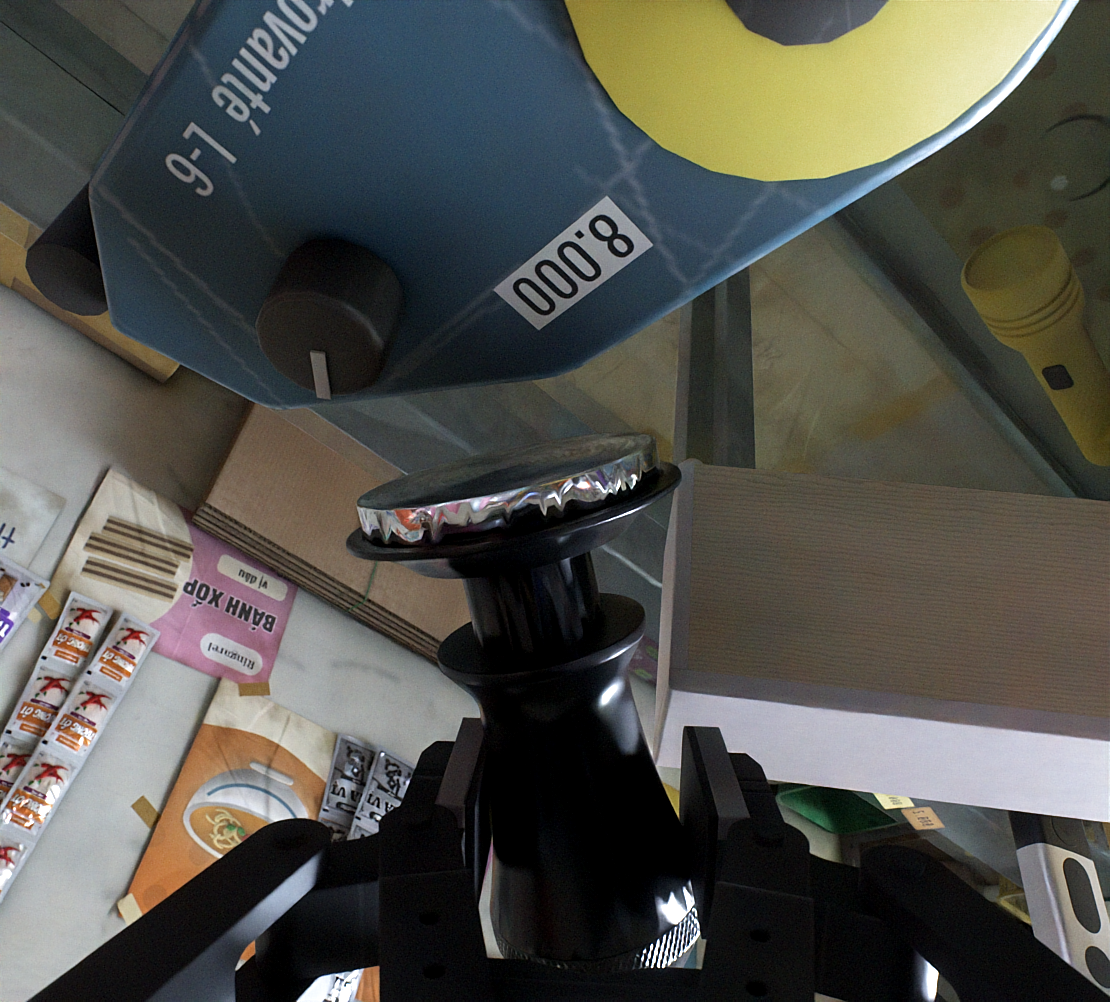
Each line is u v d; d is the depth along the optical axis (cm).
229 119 13.2
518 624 14.8
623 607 16.2
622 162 12.8
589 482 13.1
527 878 15.4
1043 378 46.2
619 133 12.5
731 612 19.3
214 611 118.5
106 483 115.3
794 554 20.3
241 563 124.2
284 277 14.1
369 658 132.7
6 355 113.6
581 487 13.0
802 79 11.5
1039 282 40.5
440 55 12.0
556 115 12.5
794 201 12.9
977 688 18.0
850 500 21.3
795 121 11.9
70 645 103.5
